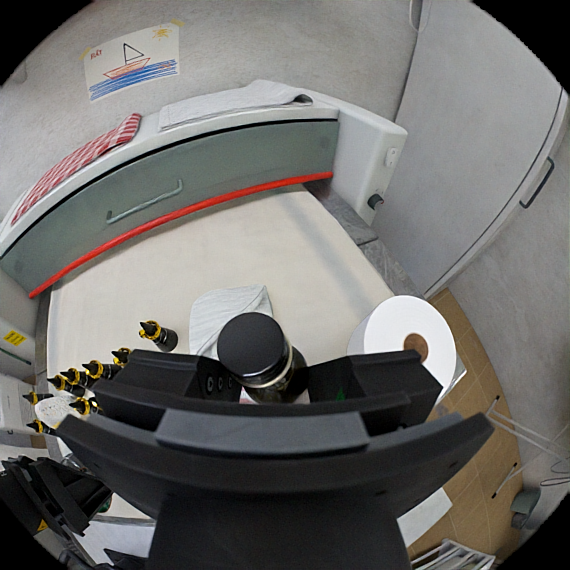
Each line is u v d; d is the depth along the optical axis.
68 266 0.287
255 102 0.271
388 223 1.008
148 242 0.363
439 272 0.808
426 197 0.720
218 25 0.202
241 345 0.080
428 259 0.847
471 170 0.466
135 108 0.321
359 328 0.258
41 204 0.176
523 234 0.622
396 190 0.859
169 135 0.239
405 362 0.058
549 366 0.509
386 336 0.223
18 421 0.352
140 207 0.274
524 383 0.714
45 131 0.181
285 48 0.322
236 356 0.078
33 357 0.727
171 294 0.311
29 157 0.191
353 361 0.058
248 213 0.403
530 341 0.684
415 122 0.564
